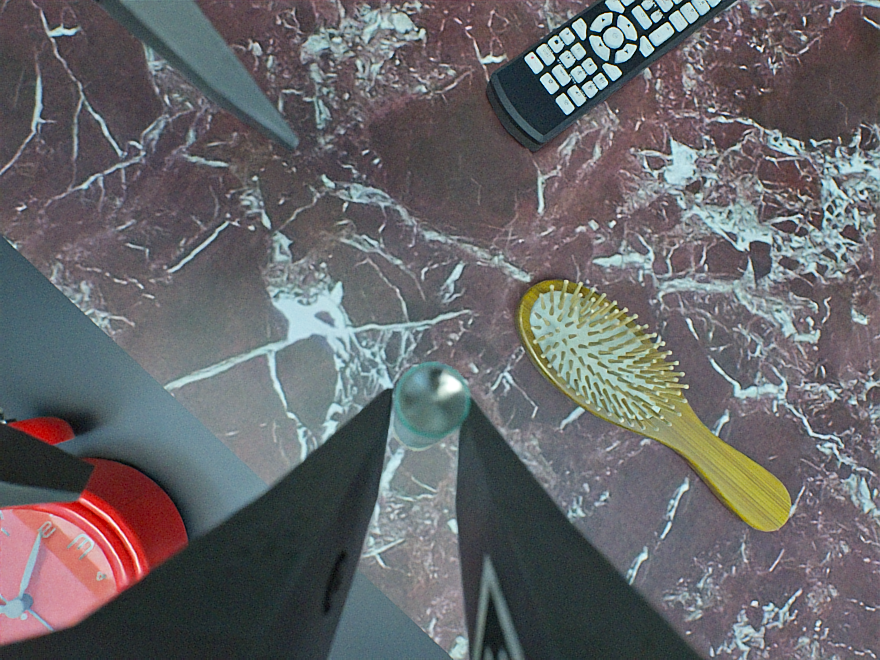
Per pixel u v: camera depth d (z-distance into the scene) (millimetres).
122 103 268
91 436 260
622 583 54
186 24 72
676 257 308
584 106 280
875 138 331
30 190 260
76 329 261
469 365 287
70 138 264
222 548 51
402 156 287
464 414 88
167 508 251
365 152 284
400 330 283
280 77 280
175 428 265
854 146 328
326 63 284
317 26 284
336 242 280
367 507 80
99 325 262
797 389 315
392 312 283
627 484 297
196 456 266
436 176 289
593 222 301
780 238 318
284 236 276
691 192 311
